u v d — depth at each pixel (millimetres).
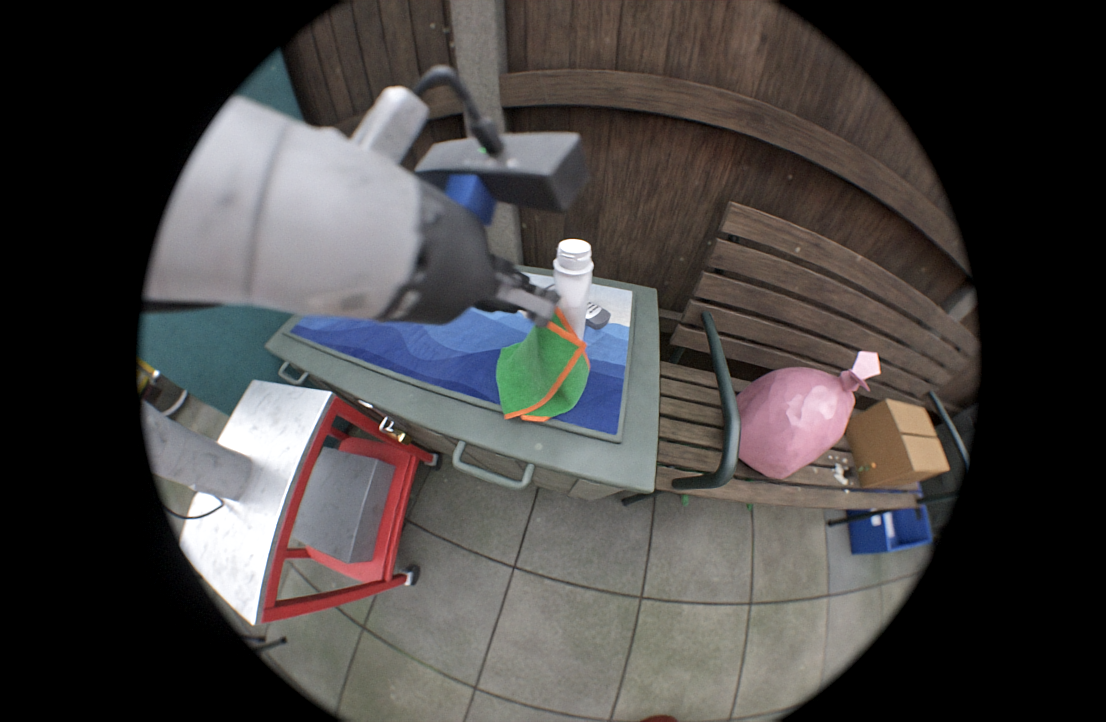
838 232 371
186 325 248
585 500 784
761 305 440
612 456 332
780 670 328
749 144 333
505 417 352
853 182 256
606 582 615
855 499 367
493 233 645
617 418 356
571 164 89
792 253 347
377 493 533
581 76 302
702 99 279
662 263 633
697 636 477
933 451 255
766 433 369
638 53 265
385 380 404
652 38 235
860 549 488
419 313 102
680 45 232
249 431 296
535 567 645
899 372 378
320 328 476
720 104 275
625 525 728
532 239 680
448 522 717
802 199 365
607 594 591
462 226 97
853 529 563
